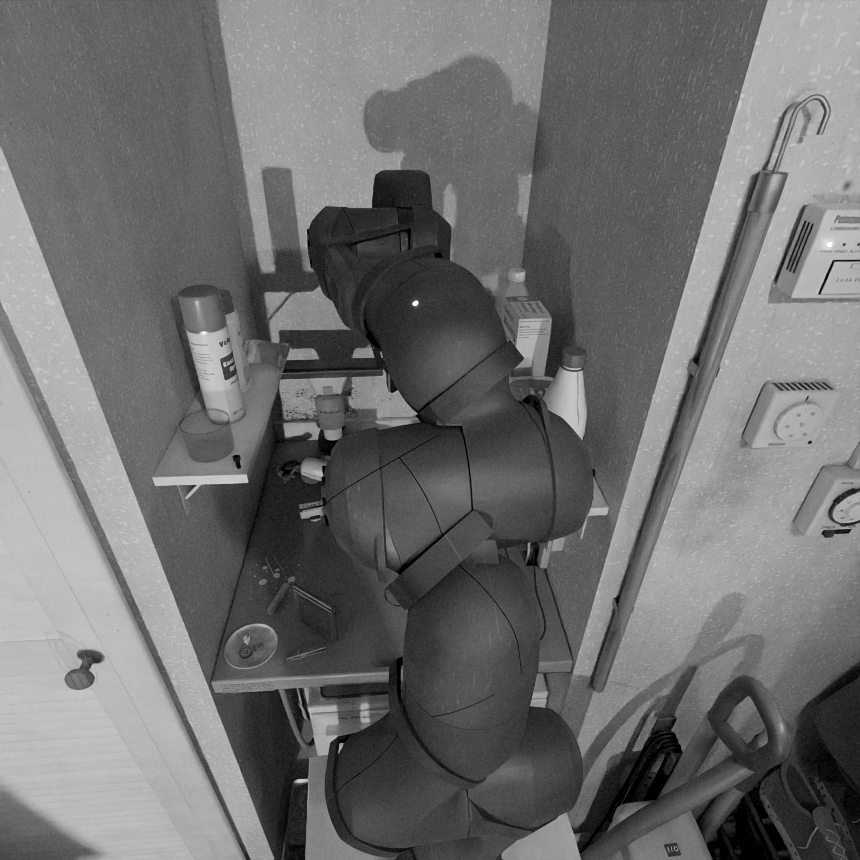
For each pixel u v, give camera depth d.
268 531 1.270
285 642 1.035
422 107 1.138
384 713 1.161
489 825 0.514
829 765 1.245
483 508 0.401
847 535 0.865
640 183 0.704
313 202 1.226
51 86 0.556
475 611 0.375
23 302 0.559
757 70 0.492
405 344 0.422
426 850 0.598
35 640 0.849
